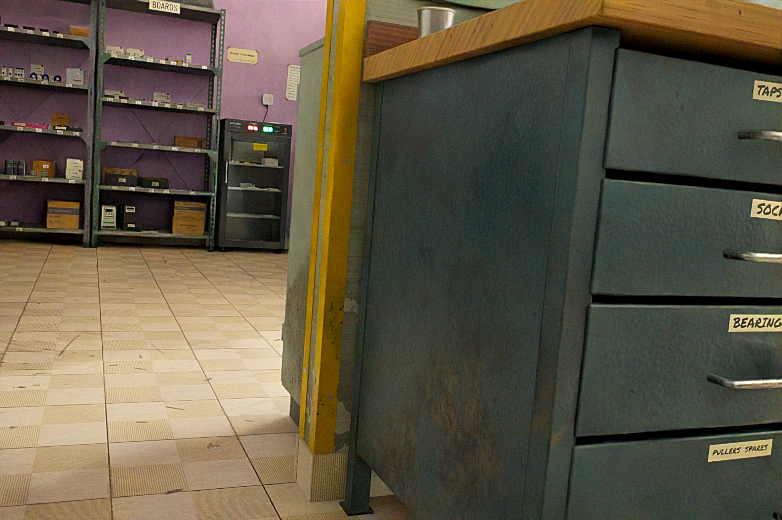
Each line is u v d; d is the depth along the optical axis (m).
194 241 6.235
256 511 1.453
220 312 3.430
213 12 5.625
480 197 1.026
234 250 6.096
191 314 3.332
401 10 1.452
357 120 1.446
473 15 1.510
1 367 2.287
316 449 1.504
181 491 1.516
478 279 1.024
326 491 1.520
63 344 2.625
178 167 6.117
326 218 1.475
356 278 1.490
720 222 0.902
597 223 0.837
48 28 5.632
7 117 5.607
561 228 0.844
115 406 2.008
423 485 1.167
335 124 1.439
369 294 1.417
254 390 2.253
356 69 1.431
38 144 5.709
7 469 1.557
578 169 0.821
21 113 5.638
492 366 0.981
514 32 0.915
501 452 0.954
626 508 0.905
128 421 1.900
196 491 1.522
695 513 0.950
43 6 5.600
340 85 1.423
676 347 0.902
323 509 1.485
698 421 0.931
